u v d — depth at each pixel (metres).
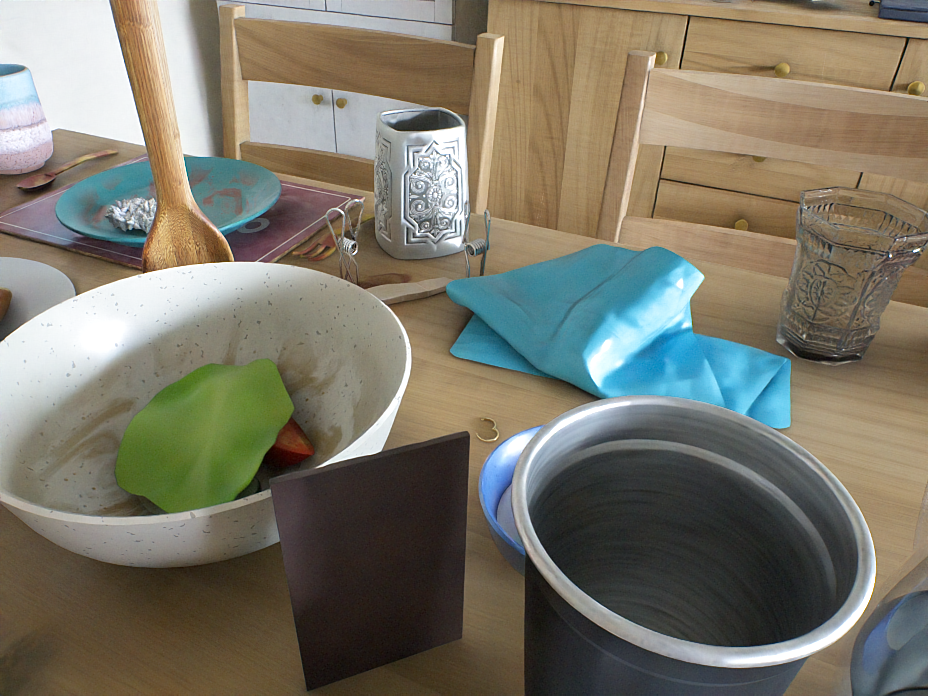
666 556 0.262
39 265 0.563
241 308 0.453
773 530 0.226
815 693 0.303
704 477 0.240
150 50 0.397
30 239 0.637
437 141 0.575
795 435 0.442
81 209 0.655
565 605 0.179
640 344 0.480
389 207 0.603
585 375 0.455
